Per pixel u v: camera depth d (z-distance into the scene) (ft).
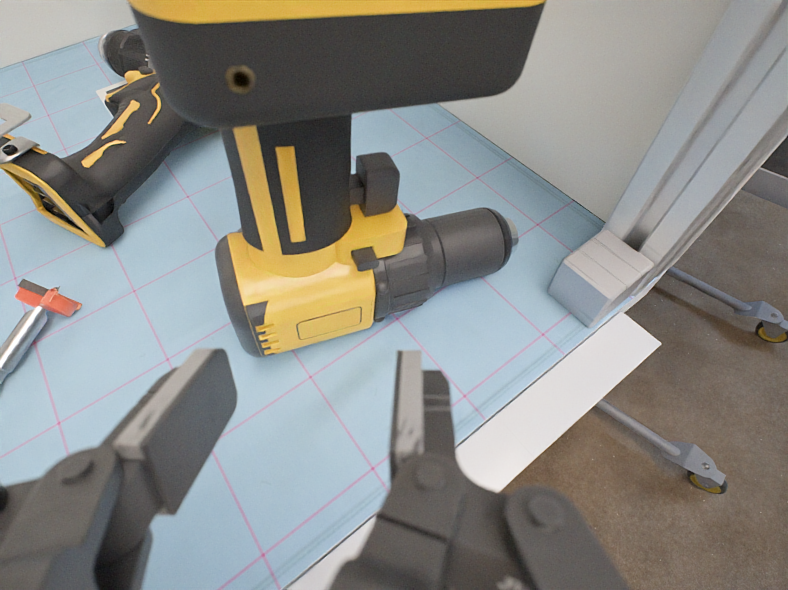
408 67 0.378
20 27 1.431
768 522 3.058
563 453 3.362
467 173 1.104
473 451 0.736
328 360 0.829
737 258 4.331
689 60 0.680
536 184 1.073
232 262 0.652
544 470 3.299
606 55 0.784
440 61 0.385
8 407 0.799
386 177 0.605
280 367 0.824
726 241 4.454
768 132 0.541
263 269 0.649
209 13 0.292
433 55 0.378
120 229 0.985
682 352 3.793
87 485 0.236
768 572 2.898
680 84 0.709
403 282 0.738
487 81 0.422
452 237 0.788
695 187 0.652
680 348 3.815
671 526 3.065
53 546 0.205
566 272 0.807
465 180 1.090
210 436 0.351
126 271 0.966
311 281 0.663
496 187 1.072
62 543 0.206
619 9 0.724
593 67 0.816
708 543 3.001
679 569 2.924
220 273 0.655
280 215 0.549
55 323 0.897
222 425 0.372
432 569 0.191
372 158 0.609
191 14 0.289
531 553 0.197
